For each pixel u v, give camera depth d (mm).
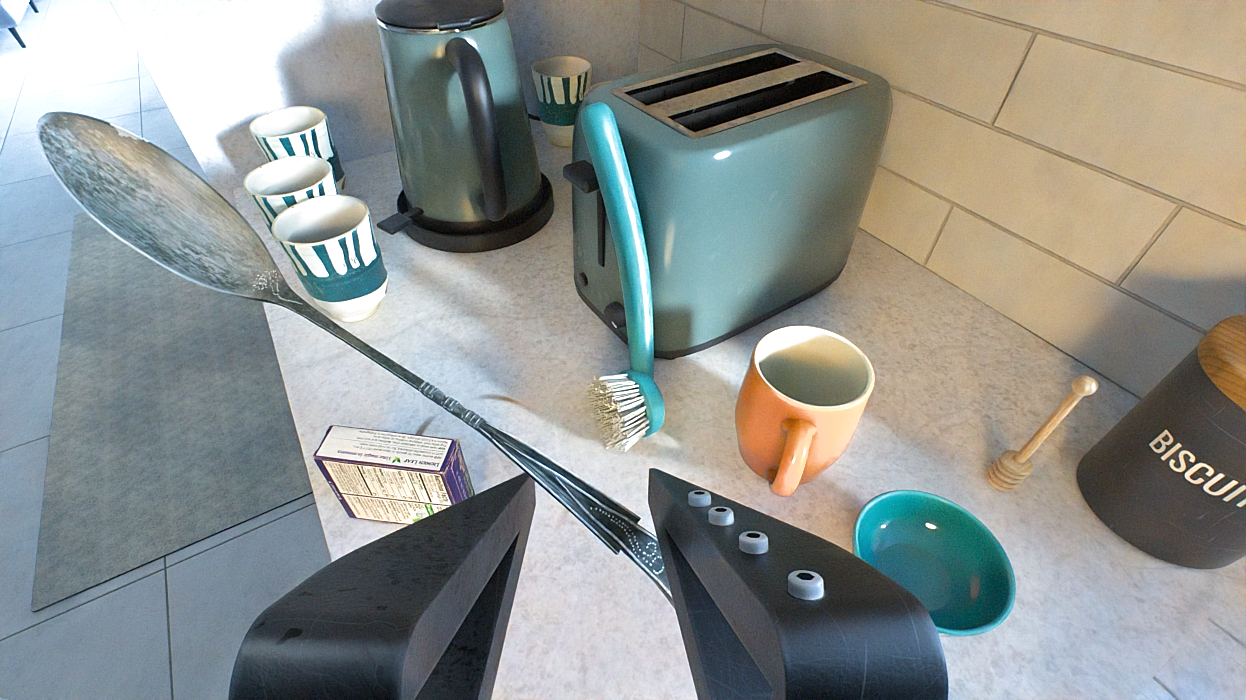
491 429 129
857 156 462
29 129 2978
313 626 67
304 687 64
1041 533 393
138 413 1636
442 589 77
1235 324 335
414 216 608
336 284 499
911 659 66
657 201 400
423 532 97
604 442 448
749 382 380
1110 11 402
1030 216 496
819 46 614
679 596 116
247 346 1827
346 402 477
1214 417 321
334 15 668
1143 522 371
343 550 386
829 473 427
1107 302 470
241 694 64
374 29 697
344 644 66
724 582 86
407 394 483
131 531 1380
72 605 1263
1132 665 334
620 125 410
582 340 529
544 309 559
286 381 494
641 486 420
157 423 1610
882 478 424
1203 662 335
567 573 374
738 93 445
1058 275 494
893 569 367
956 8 486
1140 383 471
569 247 633
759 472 417
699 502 110
